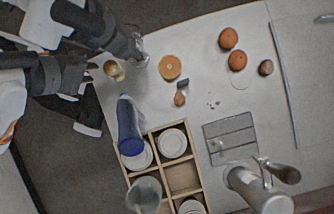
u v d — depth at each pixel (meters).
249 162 0.719
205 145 0.720
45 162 1.777
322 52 0.547
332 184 0.698
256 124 0.672
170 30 0.606
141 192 0.797
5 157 1.616
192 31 0.599
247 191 0.534
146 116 0.712
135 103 0.701
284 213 0.434
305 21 0.522
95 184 1.788
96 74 0.682
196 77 0.648
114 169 1.722
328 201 0.612
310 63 0.567
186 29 0.599
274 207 0.433
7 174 1.601
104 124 1.608
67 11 0.255
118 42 0.414
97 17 0.308
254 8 0.544
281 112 0.646
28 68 0.419
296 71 0.584
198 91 0.662
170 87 0.669
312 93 0.595
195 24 0.590
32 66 0.410
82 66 0.503
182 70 0.646
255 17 0.554
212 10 1.232
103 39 0.380
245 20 0.563
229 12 0.561
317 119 0.620
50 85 0.467
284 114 0.647
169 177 0.764
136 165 0.676
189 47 0.618
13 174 1.664
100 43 0.388
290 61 0.576
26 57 0.386
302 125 0.635
